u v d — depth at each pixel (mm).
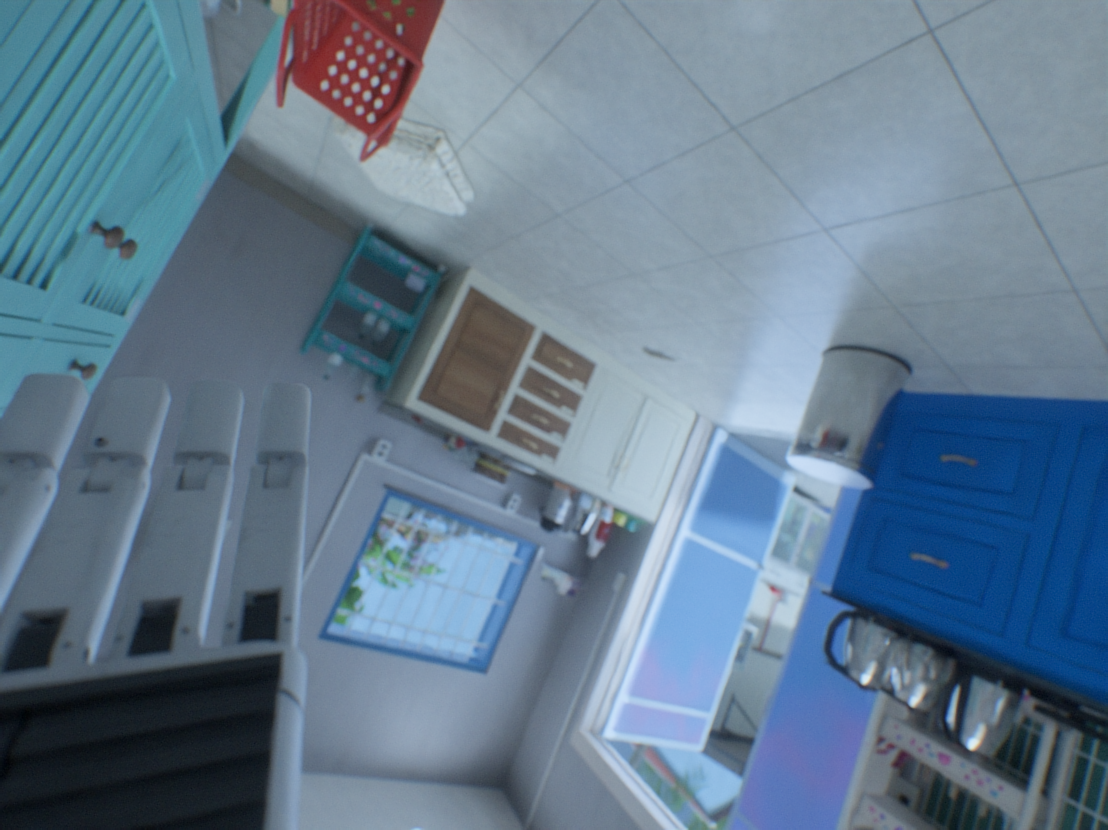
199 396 155
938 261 1308
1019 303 1328
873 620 1794
